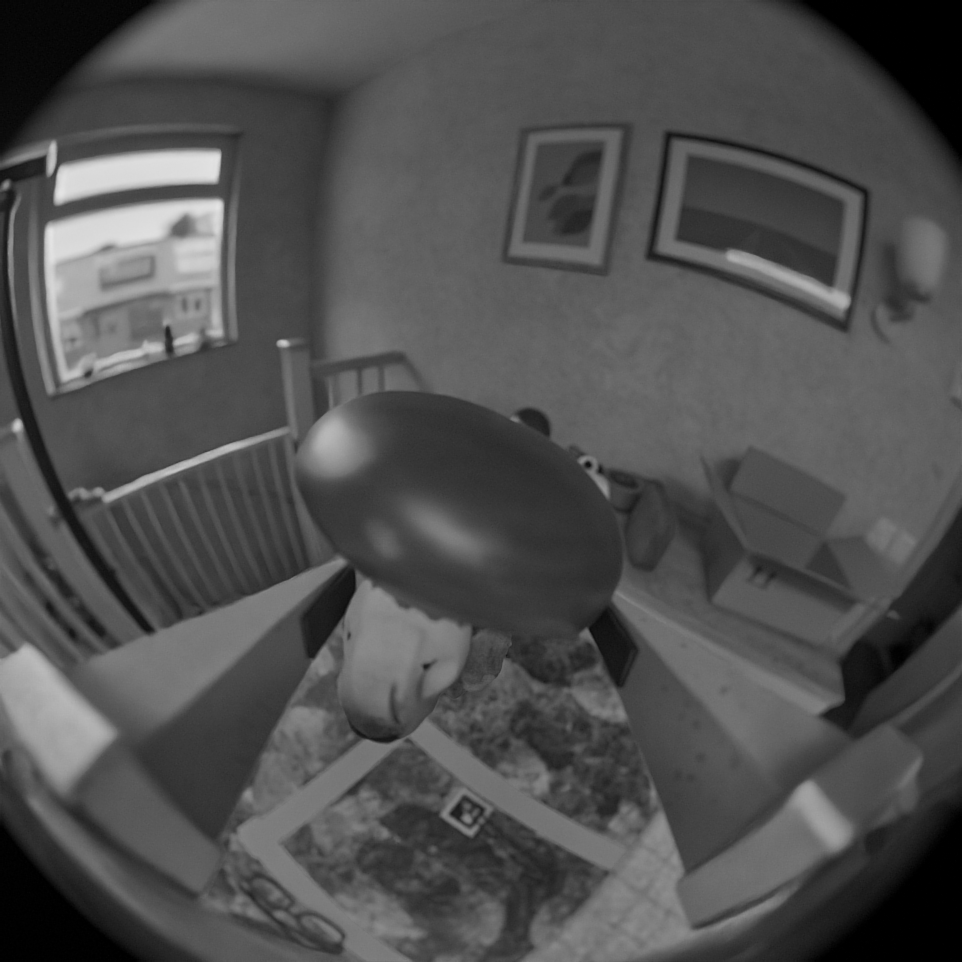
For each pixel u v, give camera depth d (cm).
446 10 29.3
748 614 43.4
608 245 60.4
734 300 49.9
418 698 6.9
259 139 74.1
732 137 30.1
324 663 40.5
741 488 55.1
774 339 47.4
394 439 5.9
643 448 77.4
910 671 50.0
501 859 21.2
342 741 31.5
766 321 47.1
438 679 7.6
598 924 12.5
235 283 111.3
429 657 7.0
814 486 45.7
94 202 36.4
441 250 90.3
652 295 61.3
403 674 6.5
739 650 39.2
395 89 65.6
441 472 5.4
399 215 93.5
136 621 24.6
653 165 45.2
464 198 77.1
